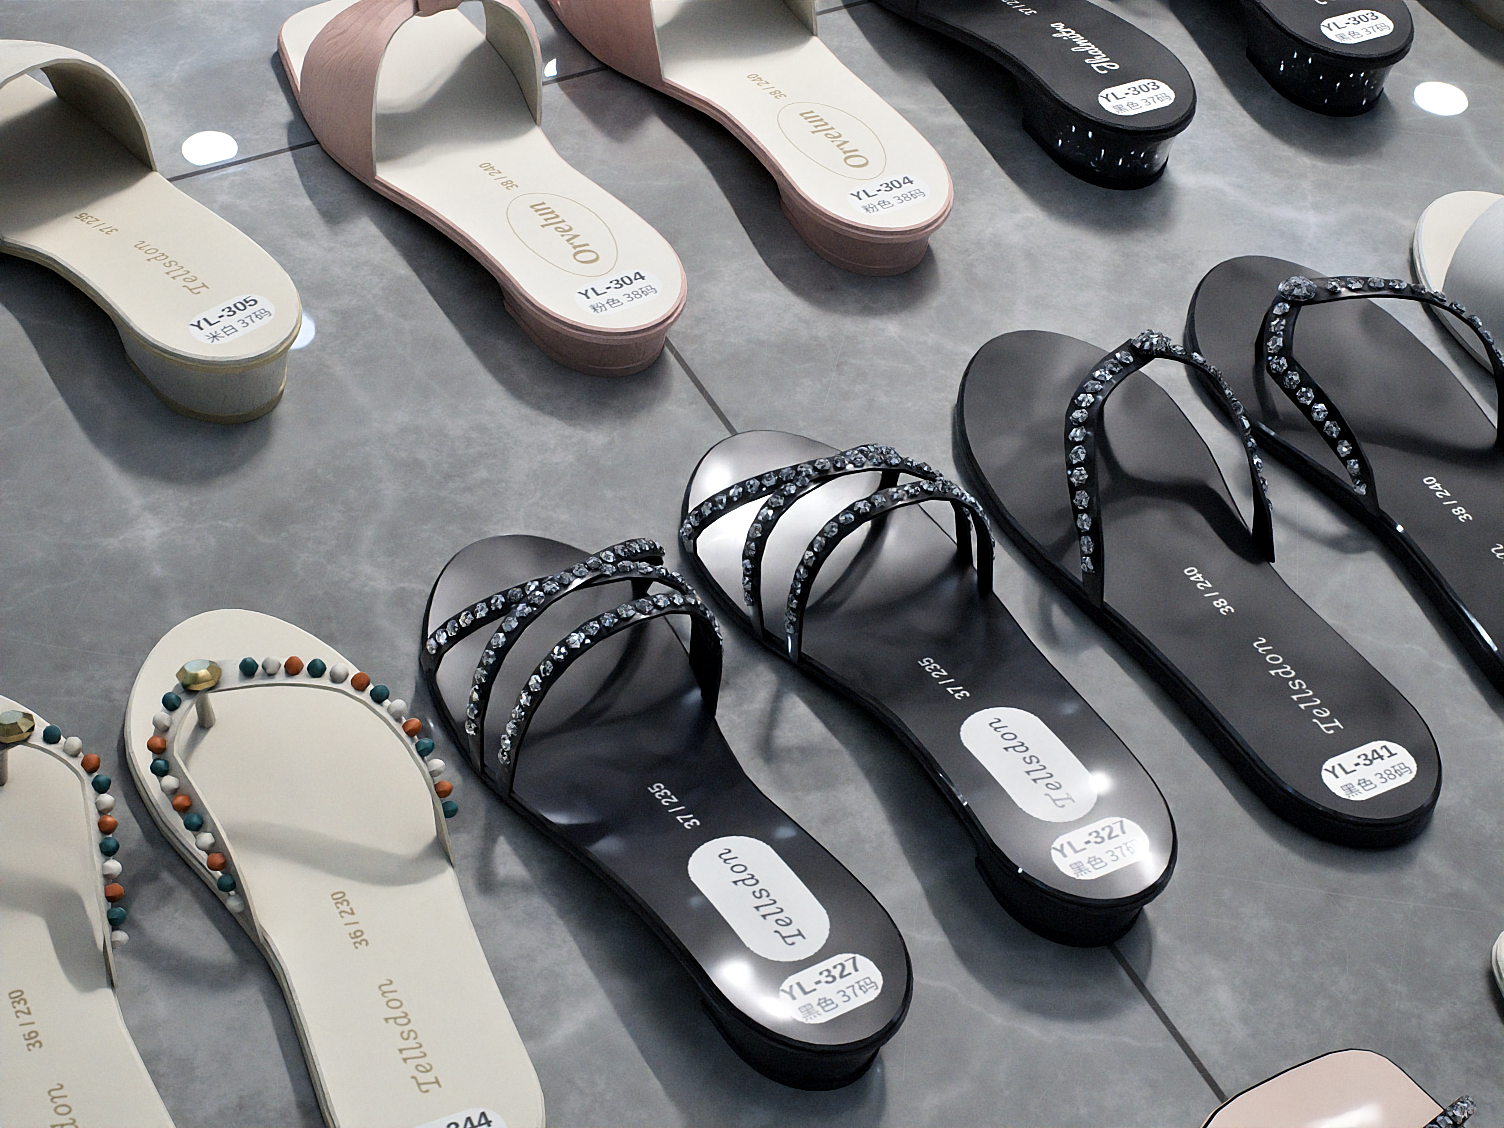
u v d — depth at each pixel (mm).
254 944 879
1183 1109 857
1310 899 915
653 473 1030
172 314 1021
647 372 1067
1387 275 1131
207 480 1015
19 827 894
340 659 947
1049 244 1132
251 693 936
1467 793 949
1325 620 1000
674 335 1082
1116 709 966
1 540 989
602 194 1098
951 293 1108
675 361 1072
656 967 882
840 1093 854
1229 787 945
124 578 980
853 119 1139
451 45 1186
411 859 893
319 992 854
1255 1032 878
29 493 1005
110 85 1082
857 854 917
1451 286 1102
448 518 1009
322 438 1033
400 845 897
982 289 1111
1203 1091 862
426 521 1007
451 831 913
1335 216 1155
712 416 1053
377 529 1003
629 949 886
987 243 1130
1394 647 993
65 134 1132
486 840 912
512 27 1160
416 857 893
